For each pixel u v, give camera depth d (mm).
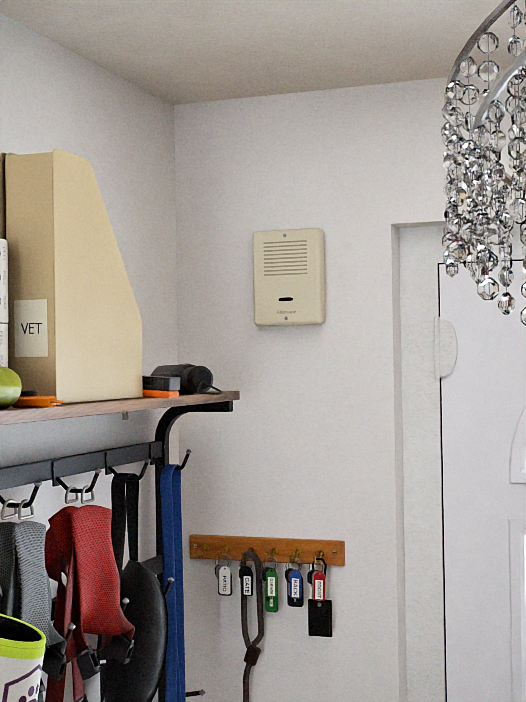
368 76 1879
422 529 1965
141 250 1920
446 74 1874
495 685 1924
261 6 1500
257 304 1957
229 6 1498
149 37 1635
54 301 1319
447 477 1955
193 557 2030
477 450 1937
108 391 1448
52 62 1643
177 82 1900
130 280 1877
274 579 1934
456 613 1948
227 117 2028
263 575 1948
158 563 1873
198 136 2048
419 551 1967
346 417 1947
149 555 1927
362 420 1937
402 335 1980
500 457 1924
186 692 1889
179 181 2060
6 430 1506
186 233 2055
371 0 1482
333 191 1959
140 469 1900
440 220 1893
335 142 1958
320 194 1967
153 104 1979
